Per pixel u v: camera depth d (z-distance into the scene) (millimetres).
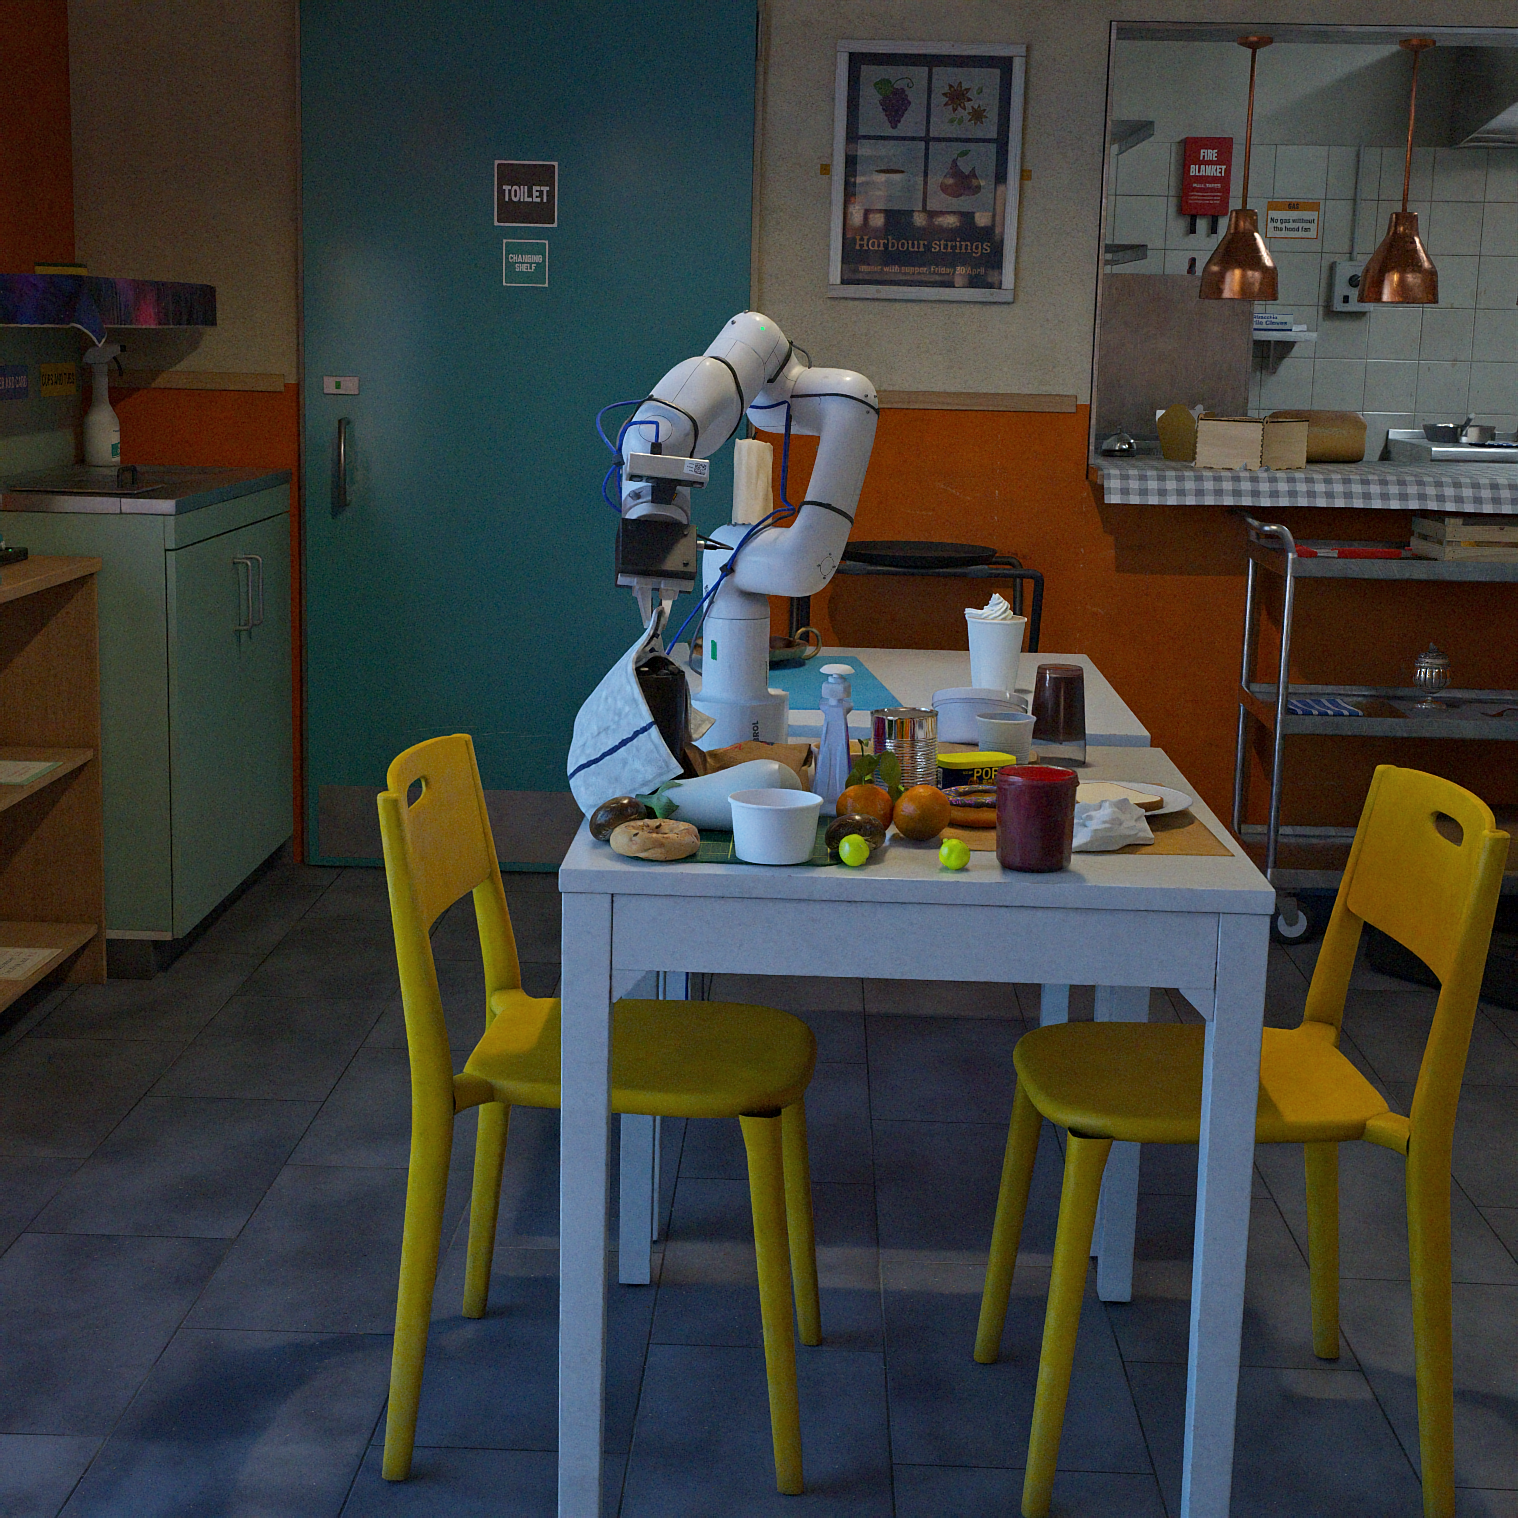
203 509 4673
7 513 4472
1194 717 5516
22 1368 2927
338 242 5329
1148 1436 2819
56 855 4545
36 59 5114
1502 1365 3043
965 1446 2781
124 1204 3466
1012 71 5255
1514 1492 2711
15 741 4508
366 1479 2668
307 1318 3089
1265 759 5529
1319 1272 3015
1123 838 2473
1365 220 9186
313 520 5442
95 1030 4295
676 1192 3564
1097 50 5260
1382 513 5420
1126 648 5492
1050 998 4047
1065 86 5275
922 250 5337
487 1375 2935
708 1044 2800
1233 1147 2371
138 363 5444
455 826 2880
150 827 4571
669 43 5232
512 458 5403
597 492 5411
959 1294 3216
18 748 4486
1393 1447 2810
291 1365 2951
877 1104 3991
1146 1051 2817
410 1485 2656
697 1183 3604
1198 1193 2416
